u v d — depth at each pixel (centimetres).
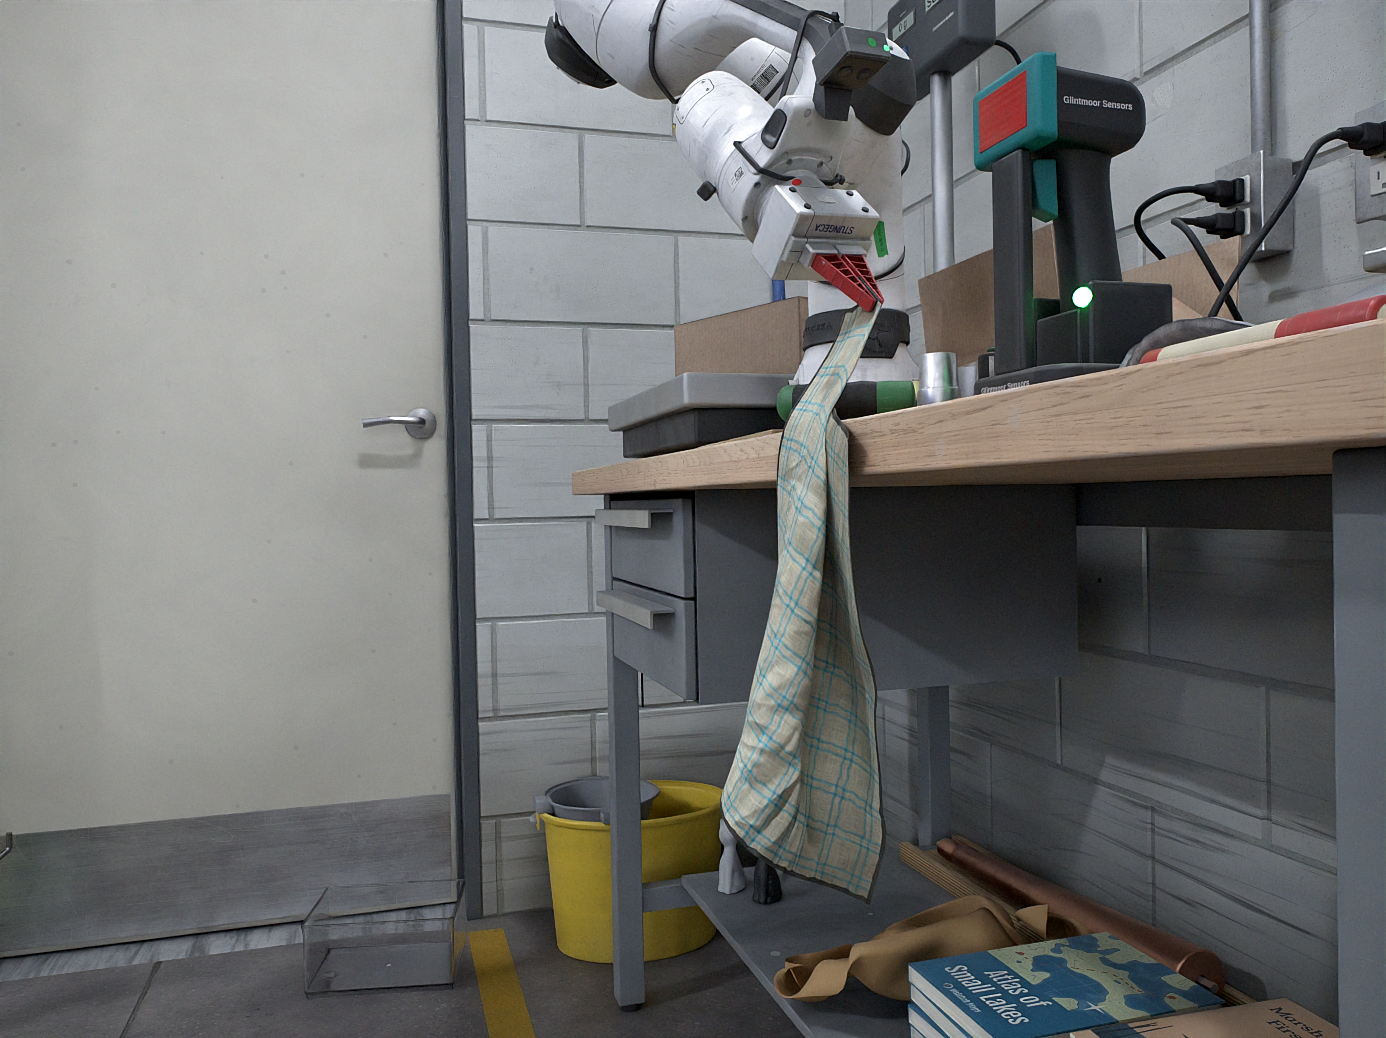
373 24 215.8
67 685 200.7
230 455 208.6
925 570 141.0
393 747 217.9
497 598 214.5
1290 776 124.6
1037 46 168.5
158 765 205.3
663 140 224.4
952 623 142.2
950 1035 108.7
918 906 160.7
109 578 202.6
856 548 138.1
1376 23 111.8
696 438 135.5
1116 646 153.6
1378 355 34.3
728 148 88.1
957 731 197.6
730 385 134.5
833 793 81.0
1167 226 142.0
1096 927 137.9
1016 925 148.5
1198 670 139.1
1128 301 64.4
